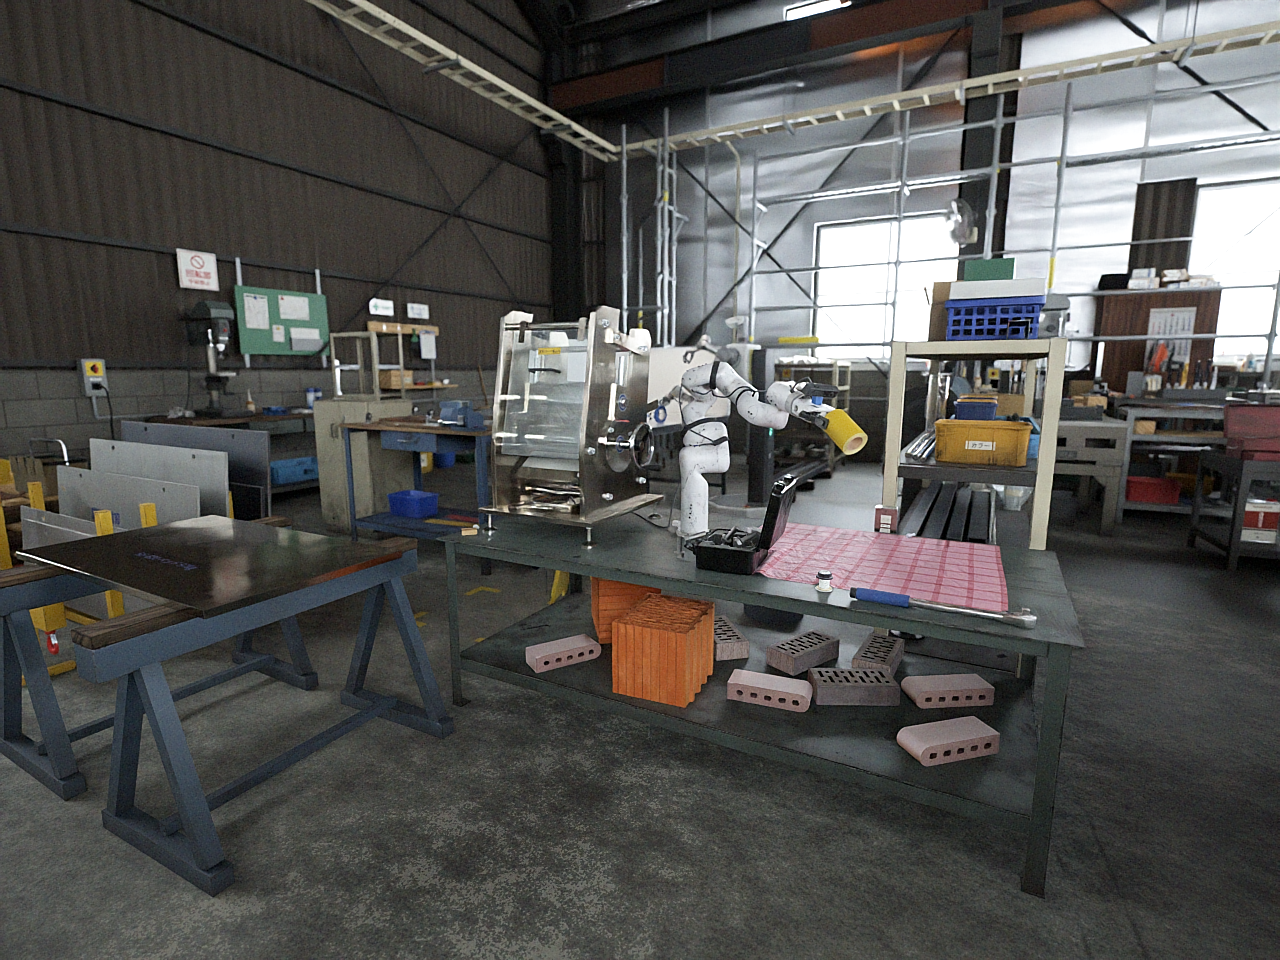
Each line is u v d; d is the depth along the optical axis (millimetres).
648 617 2056
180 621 1562
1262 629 3011
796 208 8546
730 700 1995
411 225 7723
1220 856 1605
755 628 2552
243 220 6025
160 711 1501
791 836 1675
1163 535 4724
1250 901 1469
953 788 1575
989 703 1964
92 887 1510
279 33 6188
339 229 6921
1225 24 6355
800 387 7540
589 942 1365
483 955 1334
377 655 2739
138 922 1414
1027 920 1419
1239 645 2836
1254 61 6296
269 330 6224
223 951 1344
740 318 4468
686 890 1501
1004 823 1500
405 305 7750
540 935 1382
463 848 1633
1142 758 2011
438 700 2142
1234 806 1789
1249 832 1689
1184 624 3070
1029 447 2479
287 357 6525
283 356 6463
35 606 1882
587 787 1872
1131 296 6519
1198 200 6704
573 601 2850
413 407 4602
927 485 3769
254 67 6016
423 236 7934
